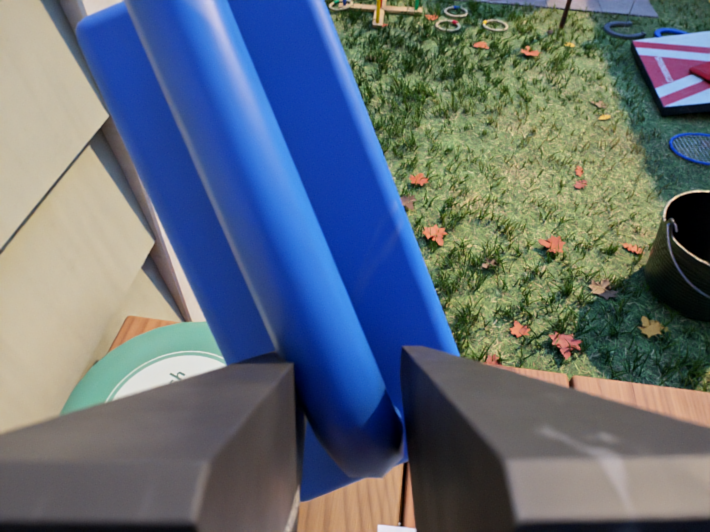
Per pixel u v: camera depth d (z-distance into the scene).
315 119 0.132
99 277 0.352
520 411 0.058
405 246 0.138
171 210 0.133
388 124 2.028
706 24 2.766
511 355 1.366
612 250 1.626
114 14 0.125
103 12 0.126
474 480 0.051
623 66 2.371
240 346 0.140
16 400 0.285
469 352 1.370
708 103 2.068
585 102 2.207
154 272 0.444
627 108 2.182
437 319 0.142
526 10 2.754
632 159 1.944
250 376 0.084
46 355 0.306
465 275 1.534
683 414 0.323
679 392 0.333
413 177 1.824
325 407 0.102
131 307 0.413
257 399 0.066
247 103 0.095
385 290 0.140
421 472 0.093
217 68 0.093
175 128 0.130
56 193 0.309
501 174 1.870
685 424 0.051
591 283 1.534
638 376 1.328
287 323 0.100
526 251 1.617
